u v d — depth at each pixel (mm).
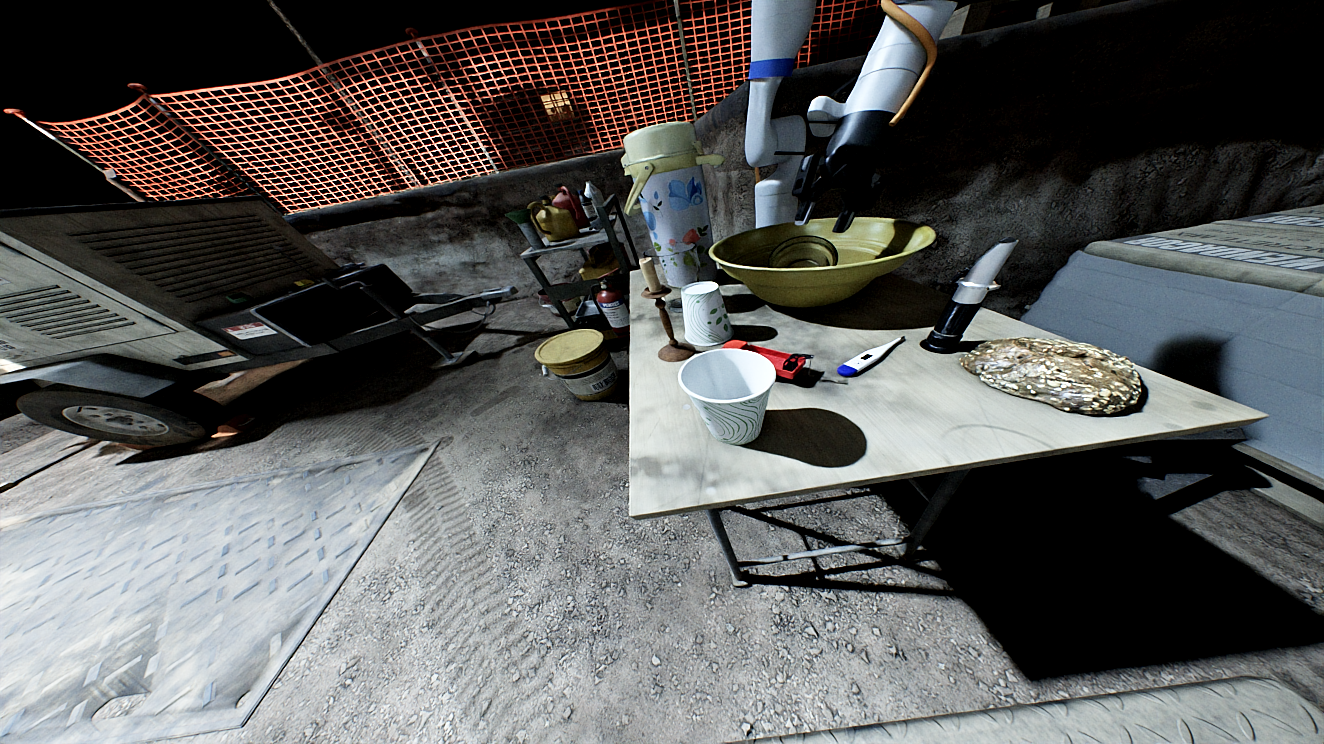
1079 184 1275
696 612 709
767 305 542
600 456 1158
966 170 1212
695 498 254
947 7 311
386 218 2802
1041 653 571
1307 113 1212
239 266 1638
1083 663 553
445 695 660
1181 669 530
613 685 630
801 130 557
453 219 2847
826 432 289
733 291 624
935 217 1299
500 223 2913
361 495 1188
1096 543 695
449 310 1869
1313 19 1023
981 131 1143
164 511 1299
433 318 1845
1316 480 644
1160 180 1255
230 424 1706
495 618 767
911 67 338
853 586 702
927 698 549
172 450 1721
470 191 2697
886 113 357
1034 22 953
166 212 1448
